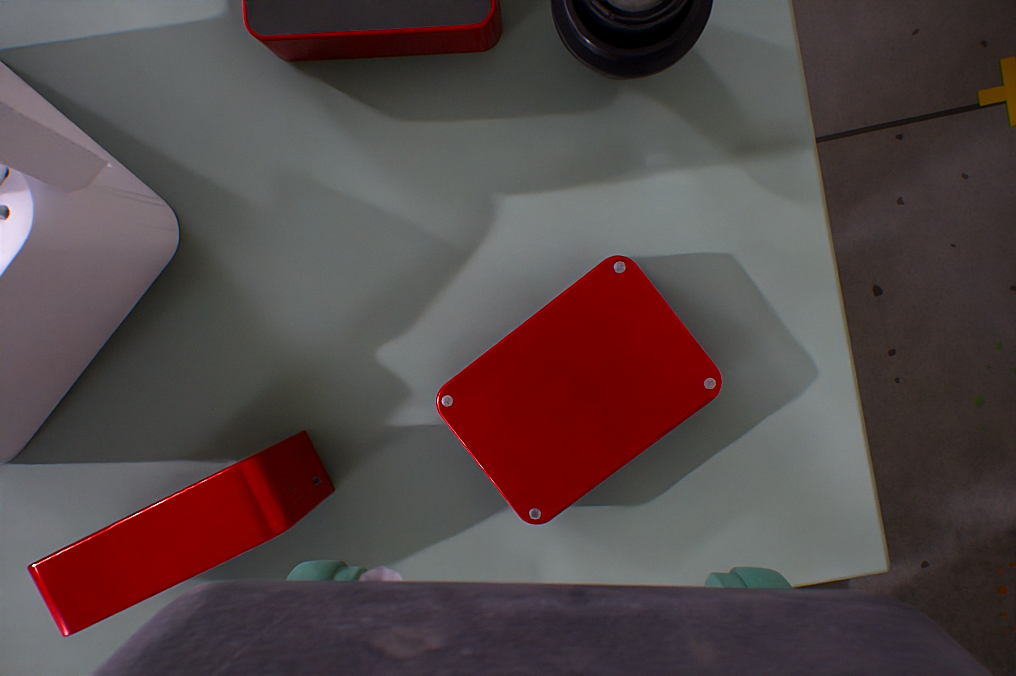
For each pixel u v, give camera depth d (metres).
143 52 0.304
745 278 0.296
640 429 0.277
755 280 0.296
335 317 0.307
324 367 0.309
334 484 0.312
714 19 0.290
